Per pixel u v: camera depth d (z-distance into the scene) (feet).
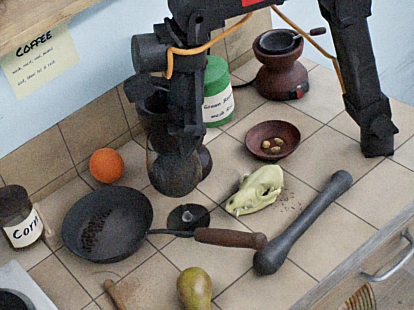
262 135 4.345
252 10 3.135
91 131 4.435
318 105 4.500
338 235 3.634
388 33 6.140
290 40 4.532
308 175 4.029
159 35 3.140
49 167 4.353
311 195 3.901
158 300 3.593
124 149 4.642
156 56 3.149
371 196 3.786
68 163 4.438
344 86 3.769
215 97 4.409
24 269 3.735
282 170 4.114
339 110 4.410
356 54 3.457
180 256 3.789
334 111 4.414
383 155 3.988
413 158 3.929
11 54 3.831
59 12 3.129
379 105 3.703
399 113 4.249
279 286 3.475
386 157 3.987
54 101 4.169
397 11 6.068
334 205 3.801
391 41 6.231
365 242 3.555
